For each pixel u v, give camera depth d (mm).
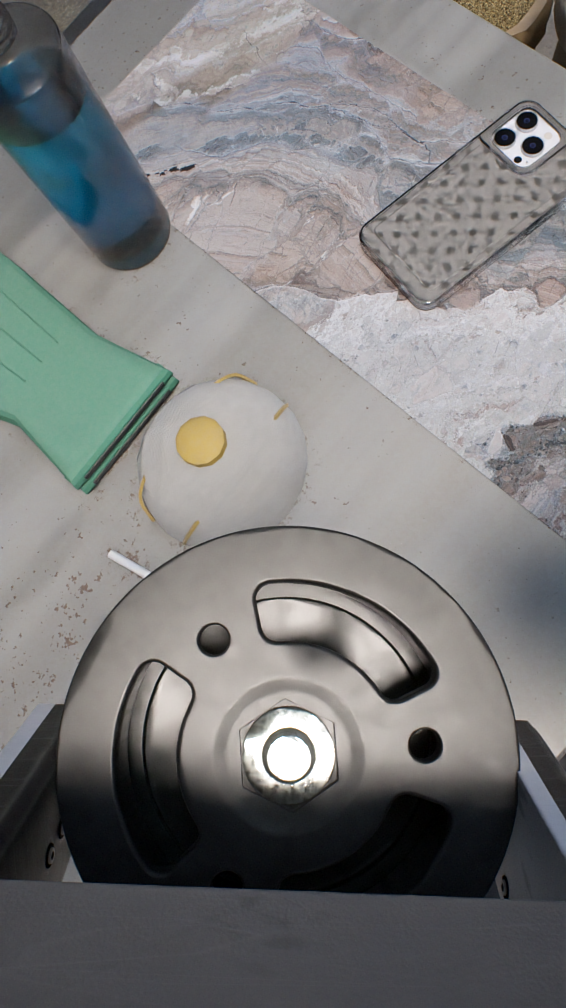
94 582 505
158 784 136
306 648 123
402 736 121
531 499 469
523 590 460
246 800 119
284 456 471
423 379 496
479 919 73
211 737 120
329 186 536
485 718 121
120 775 127
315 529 126
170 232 550
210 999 64
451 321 501
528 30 866
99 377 503
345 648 140
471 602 464
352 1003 64
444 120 532
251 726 121
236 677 122
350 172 535
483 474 478
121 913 73
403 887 122
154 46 586
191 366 526
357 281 518
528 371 486
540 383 483
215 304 533
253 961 68
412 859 129
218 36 576
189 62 576
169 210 553
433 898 75
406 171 528
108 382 501
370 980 66
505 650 455
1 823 103
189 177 555
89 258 557
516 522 469
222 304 532
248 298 529
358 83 549
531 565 463
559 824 106
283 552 125
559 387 481
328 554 125
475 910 74
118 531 510
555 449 473
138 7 596
